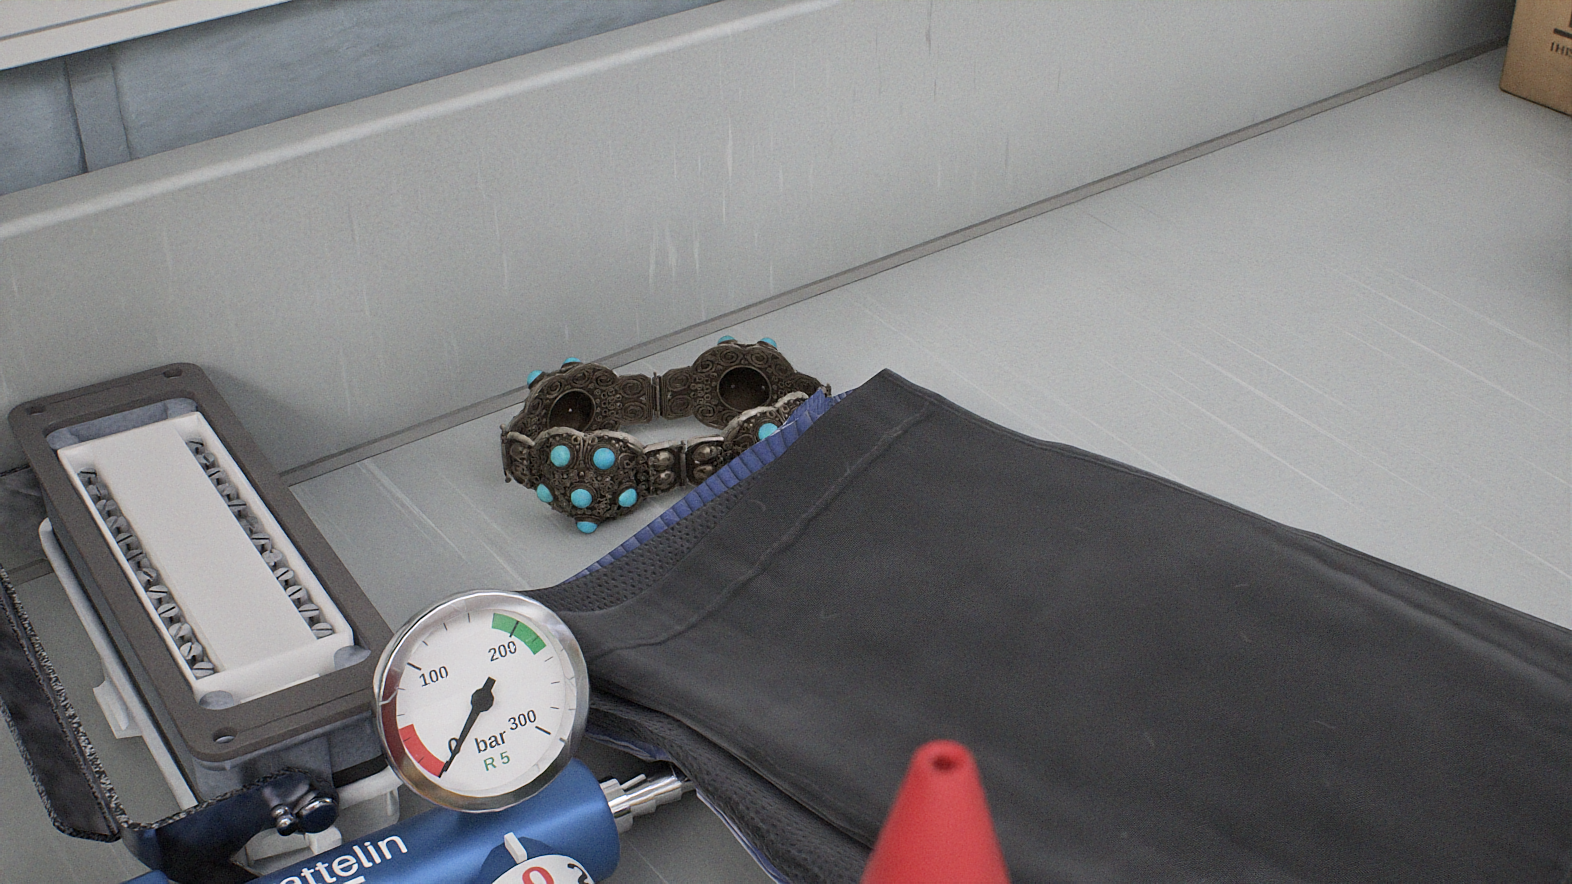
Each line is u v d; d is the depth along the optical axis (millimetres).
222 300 498
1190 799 416
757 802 400
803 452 502
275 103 516
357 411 536
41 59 470
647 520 519
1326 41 704
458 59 541
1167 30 654
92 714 459
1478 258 630
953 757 94
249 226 493
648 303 578
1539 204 659
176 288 489
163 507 446
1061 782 420
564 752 392
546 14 551
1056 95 637
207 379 488
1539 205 658
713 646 453
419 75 537
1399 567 491
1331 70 713
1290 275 621
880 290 614
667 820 431
